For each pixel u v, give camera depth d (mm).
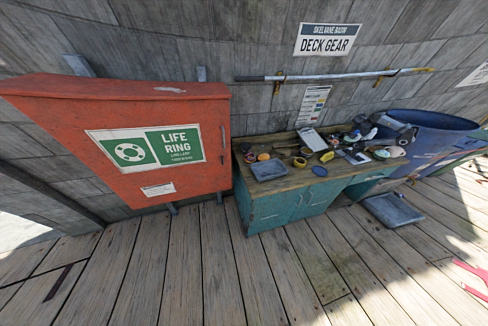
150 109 706
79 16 714
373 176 1400
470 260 1615
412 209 1879
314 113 1460
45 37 733
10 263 1397
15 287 1290
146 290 1239
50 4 688
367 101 1583
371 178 1419
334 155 1353
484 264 1607
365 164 1276
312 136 1470
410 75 1535
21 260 1407
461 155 2071
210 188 1236
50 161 1061
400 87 1596
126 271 1339
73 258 1400
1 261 1410
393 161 1329
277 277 1332
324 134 1566
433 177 2484
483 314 1345
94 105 643
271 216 1323
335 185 1286
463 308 1347
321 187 1227
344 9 984
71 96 596
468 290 1432
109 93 635
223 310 1170
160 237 1528
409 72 1499
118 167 857
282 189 1023
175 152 900
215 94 740
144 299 1203
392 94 1629
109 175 876
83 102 630
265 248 1498
